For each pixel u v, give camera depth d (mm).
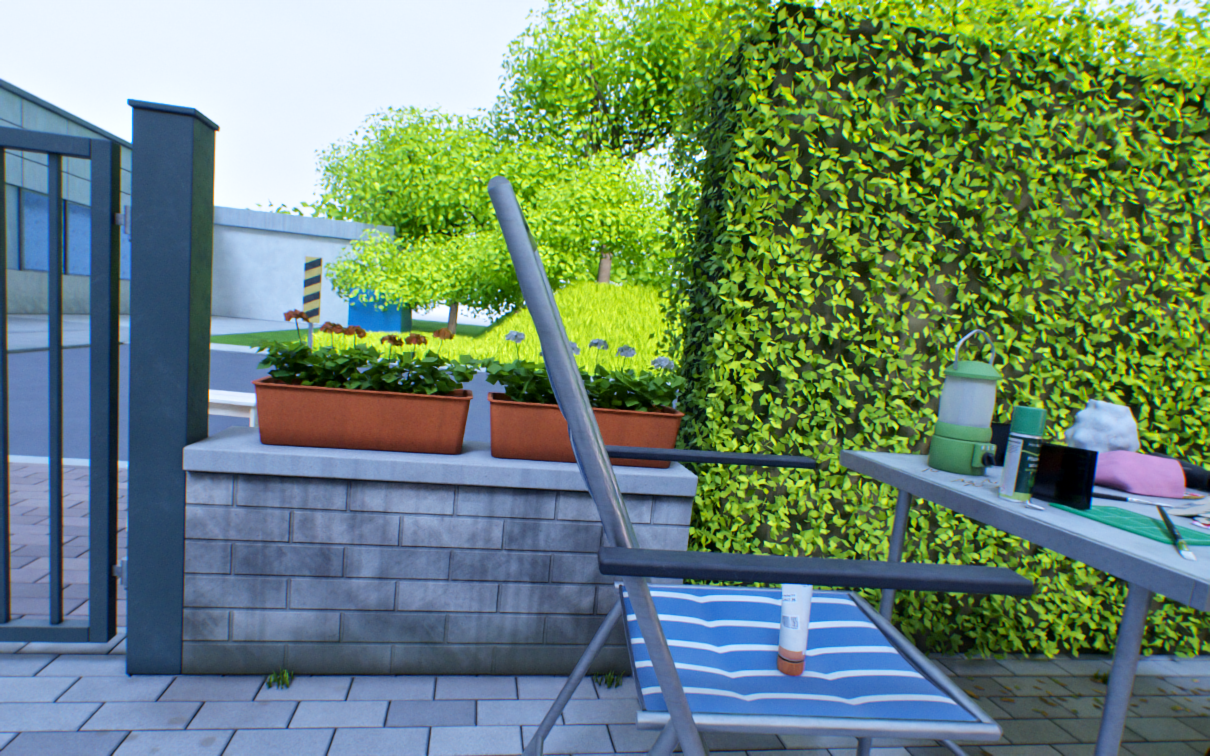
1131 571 769
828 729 785
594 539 1635
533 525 1603
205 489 1464
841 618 1096
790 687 881
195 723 1350
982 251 1819
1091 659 2077
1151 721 1730
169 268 1391
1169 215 1932
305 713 1418
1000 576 665
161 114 1349
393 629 1581
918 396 1817
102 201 1366
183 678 1502
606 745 1410
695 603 1131
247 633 1524
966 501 1024
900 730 788
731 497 1717
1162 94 1873
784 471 1757
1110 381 1870
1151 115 1839
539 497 1596
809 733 785
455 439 1598
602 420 1634
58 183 1362
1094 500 1086
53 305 1387
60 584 1473
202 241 1447
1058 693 1831
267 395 1493
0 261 1360
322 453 1493
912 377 1865
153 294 1393
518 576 1615
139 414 1420
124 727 1317
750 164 1625
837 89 1712
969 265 1846
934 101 1761
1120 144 1799
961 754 1082
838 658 978
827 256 1772
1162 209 1925
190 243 1392
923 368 1867
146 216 1370
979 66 1679
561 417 1617
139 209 1366
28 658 1521
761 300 1757
